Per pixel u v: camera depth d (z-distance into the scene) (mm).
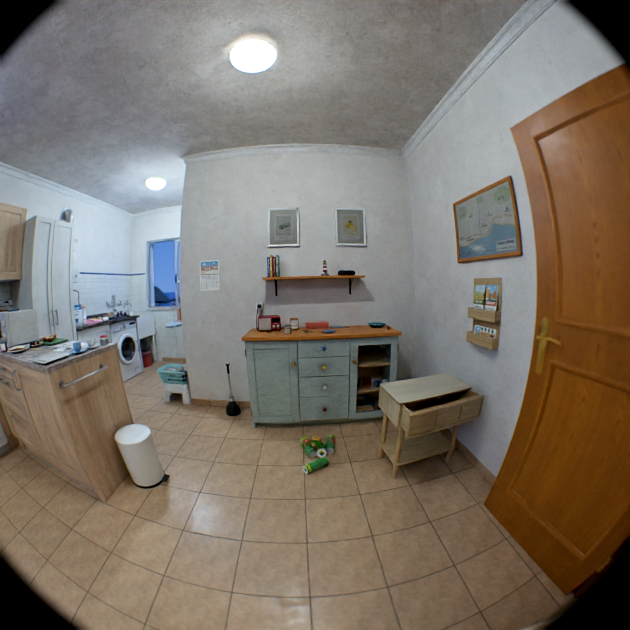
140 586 340
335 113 1612
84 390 917
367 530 881
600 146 258
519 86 573
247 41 779
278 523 954
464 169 1317
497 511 714
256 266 2254
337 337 1894
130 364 2853
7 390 667
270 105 1478
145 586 354
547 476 512
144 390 2525
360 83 1221
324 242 2266
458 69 870
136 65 708
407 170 2217
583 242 474
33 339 1022
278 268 2102
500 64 600
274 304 2291
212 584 501
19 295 1182
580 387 480
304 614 398
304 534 881
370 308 2336
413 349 2386
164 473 1205
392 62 966
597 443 323
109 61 556
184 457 1445
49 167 1240
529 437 686
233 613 363
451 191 1531
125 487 970
